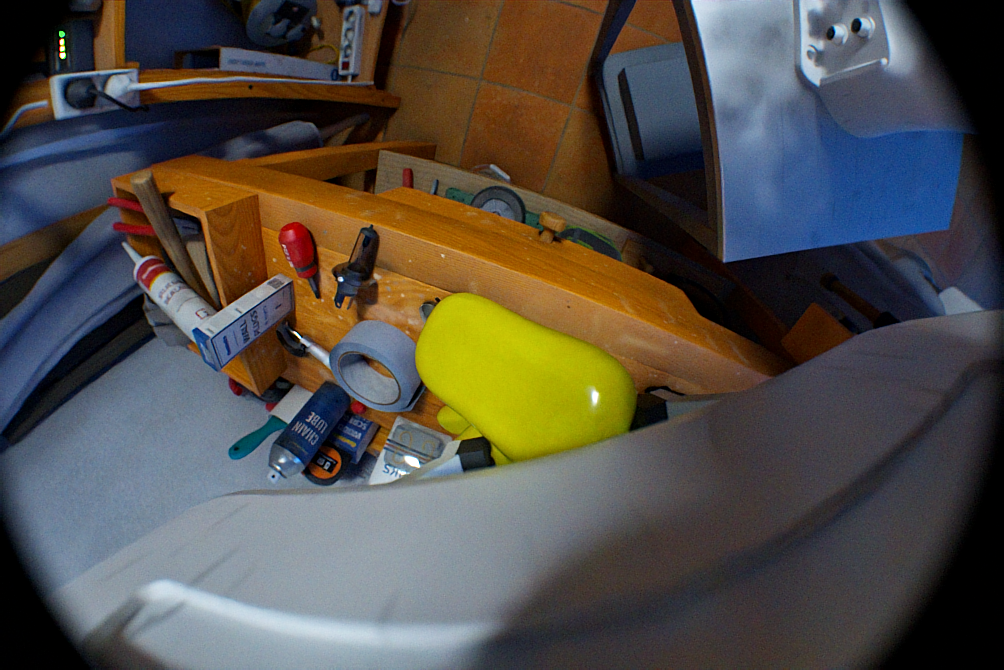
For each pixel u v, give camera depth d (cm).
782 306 59.0
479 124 90.7
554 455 5.4
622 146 72.8
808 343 25.6
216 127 67.5
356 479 51.3
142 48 32.9
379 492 5.1
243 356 33.4
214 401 51.7
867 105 10.8
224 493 39.2
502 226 36.0
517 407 8.5
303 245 27.0
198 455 41.8
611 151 86.1
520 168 96.5
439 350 10.9
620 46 66.7
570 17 65.0
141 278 26.1
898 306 29.0
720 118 19.4
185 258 27.0
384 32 76.4
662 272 64.5
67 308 29.0
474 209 38.8
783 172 19.7
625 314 25.8
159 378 49.2
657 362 27.7
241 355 33.4
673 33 59.8
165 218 22.1
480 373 9.5
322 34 62.9
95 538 21.2
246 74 36.8
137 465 34.2
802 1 10.2
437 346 11.1
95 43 13.3
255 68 44.1
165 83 18.8
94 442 31.6
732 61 16.3
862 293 37.2
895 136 12.6
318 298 33.0
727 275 67.5
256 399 52.5
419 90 87.2
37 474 19.8
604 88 65.4
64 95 10.7
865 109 11.3
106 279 35.8
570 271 29.8
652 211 93.2
